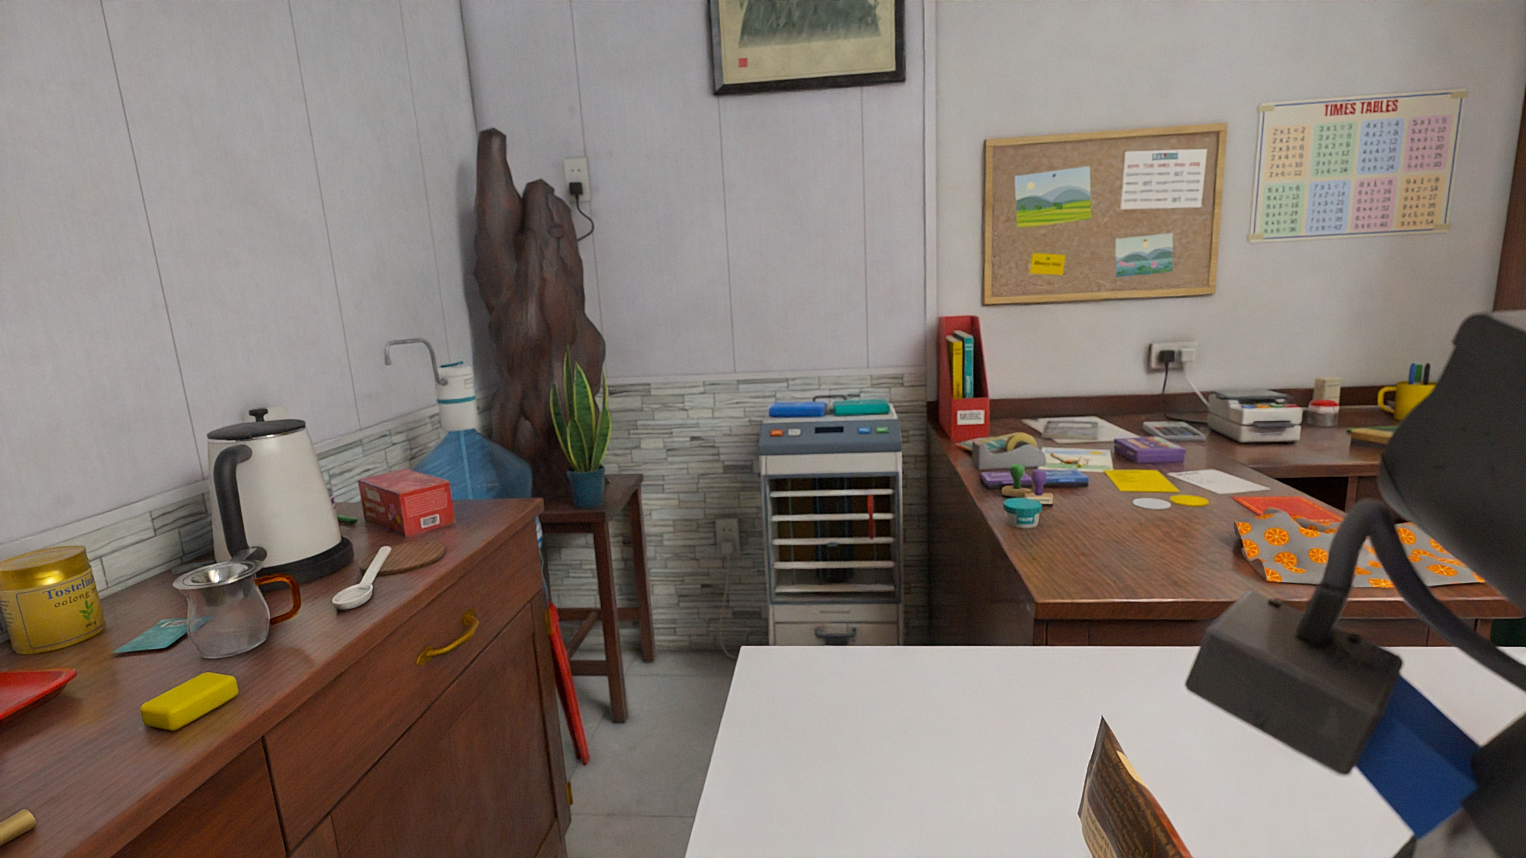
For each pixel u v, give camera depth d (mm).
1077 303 2081
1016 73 1973
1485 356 193
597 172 2121
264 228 1329
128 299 1071
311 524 1045
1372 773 194
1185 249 2015
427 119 1874
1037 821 595
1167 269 2029
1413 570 210
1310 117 1926
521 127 2115
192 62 1190
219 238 1232
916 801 625
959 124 2013
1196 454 1651
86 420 1006
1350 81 1904
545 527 1944
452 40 2010
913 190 2050
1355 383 2056
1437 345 2015
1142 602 960
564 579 2399
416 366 1792
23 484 927
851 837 588
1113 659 832
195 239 1186
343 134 1551
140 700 742
